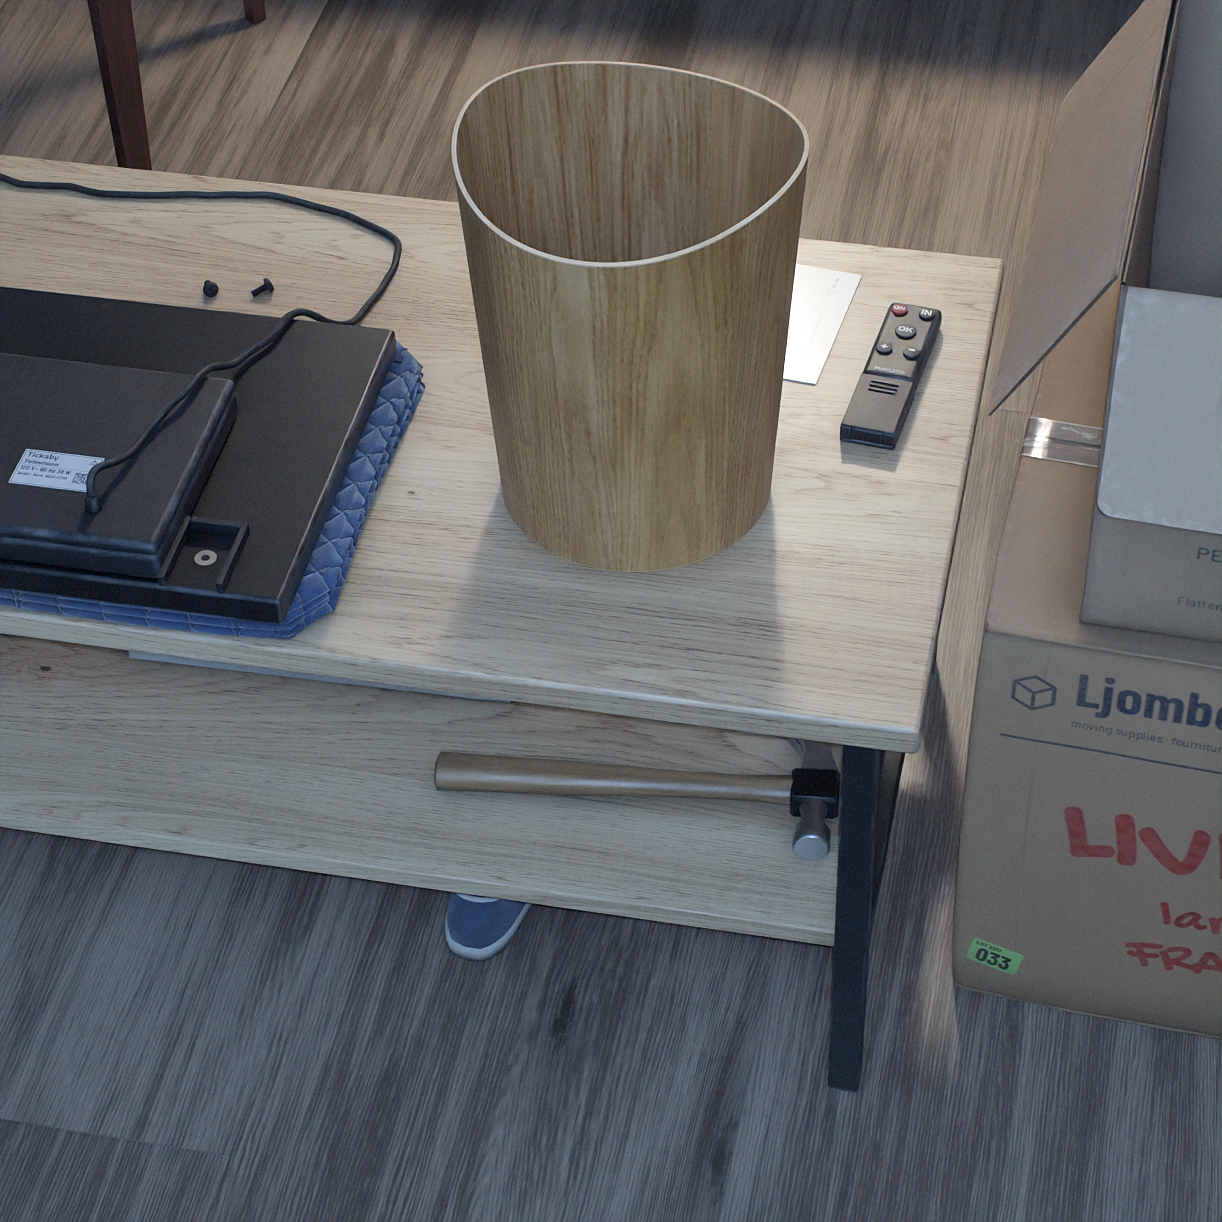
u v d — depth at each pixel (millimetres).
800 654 2103
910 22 3531
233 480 2168
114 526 2081
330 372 2259
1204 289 2429
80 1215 2296
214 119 3413
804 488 2236
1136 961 2358
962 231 3219
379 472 2237
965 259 2443
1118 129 2137
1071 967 2381
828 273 2431
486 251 2015
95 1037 2425
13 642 2529
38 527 2083
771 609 2138
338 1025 2429
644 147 2176
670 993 2445
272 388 2246
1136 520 1950
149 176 2559
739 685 2081
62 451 2143
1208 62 2289
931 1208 2283
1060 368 2384
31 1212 2299
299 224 2501
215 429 2171
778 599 2146
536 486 2146
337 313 2409
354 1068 2396
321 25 3557
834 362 2347
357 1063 2399
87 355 2281
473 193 2101
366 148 3362
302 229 2496
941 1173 2307
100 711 2465
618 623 2131
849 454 2264
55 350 2287
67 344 2292
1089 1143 2324
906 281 2423
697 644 2113
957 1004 2430
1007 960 2397
